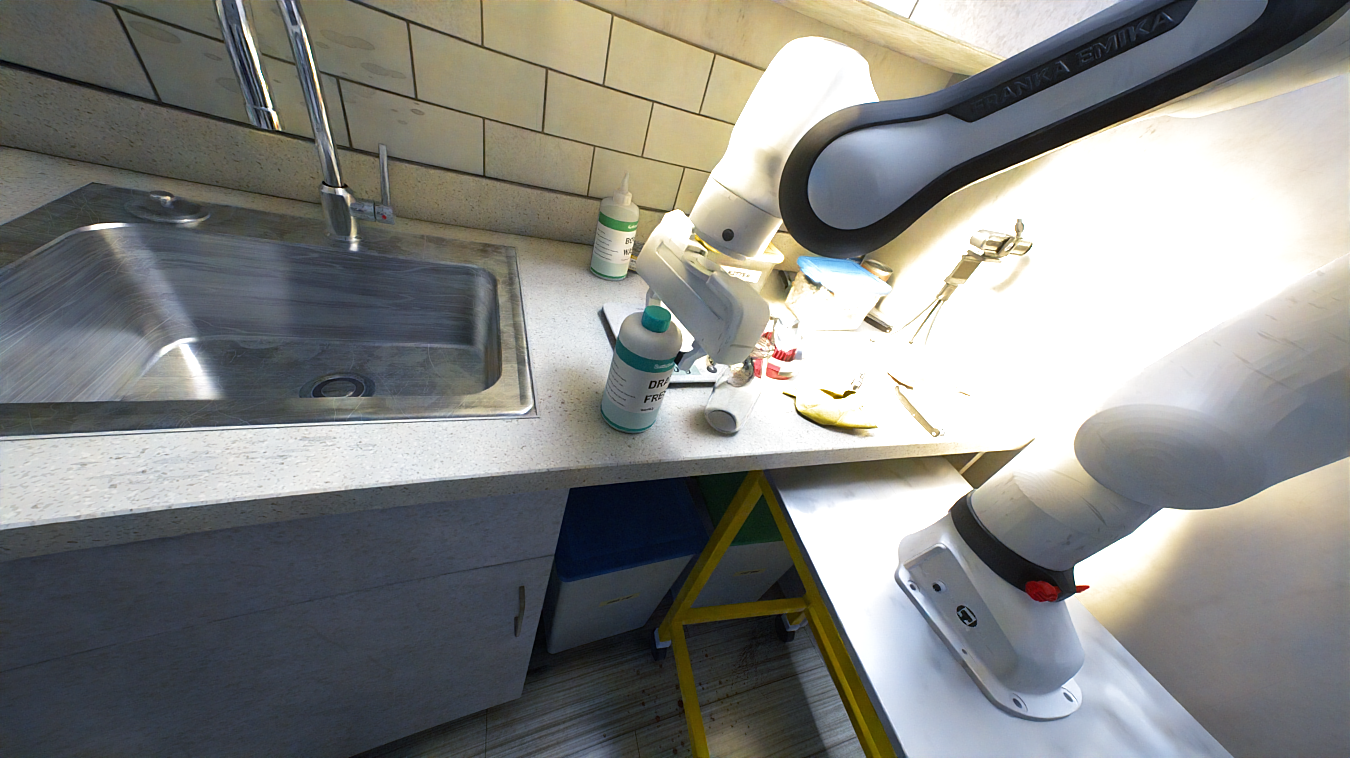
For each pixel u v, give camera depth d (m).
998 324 0.923
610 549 0.920
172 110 0.694
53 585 0.426
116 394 0.620
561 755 1.024
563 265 0.886
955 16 0.628
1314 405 0.373
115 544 0.416
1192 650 0.716
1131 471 0.405
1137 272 0.755
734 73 0.877
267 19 0.667
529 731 1.039
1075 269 0.820
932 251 1.052
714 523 1.049
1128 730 0.576
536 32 0.749
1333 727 0.636
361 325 0.787
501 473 0.473
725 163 0.421
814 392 0.730
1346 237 0.617
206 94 0.698
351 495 0.426
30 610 0.436
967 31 0.646
